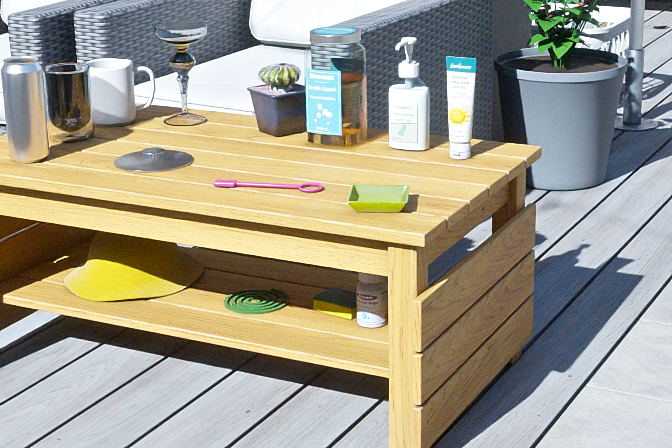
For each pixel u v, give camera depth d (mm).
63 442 2124
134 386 2313
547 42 3297
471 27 3032
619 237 2988
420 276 1928
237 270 2465
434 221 1919
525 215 2272
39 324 2580
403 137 2262
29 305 2348
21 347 2478
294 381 2320
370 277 2174
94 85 2432
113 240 2373
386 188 2019
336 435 2130
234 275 2440
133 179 2144
